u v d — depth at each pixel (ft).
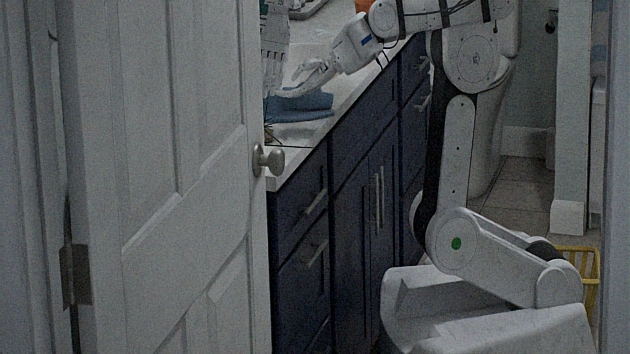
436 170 11.834
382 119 13.485
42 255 6.985
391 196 14.092
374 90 13.128
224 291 9.360
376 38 10.998
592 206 17.176
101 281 7.356
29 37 6.689
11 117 6.641
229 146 9.310
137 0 7.667
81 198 7.143
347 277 12.639
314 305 11.672
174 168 8.398
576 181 17.021
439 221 11.773
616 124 5.616
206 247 8.949
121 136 7.565
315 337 11.708
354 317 12.954
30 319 6.932
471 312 12.777
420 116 15.174
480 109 17.754
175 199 8.388
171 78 8.254
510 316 12.024
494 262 12.003
